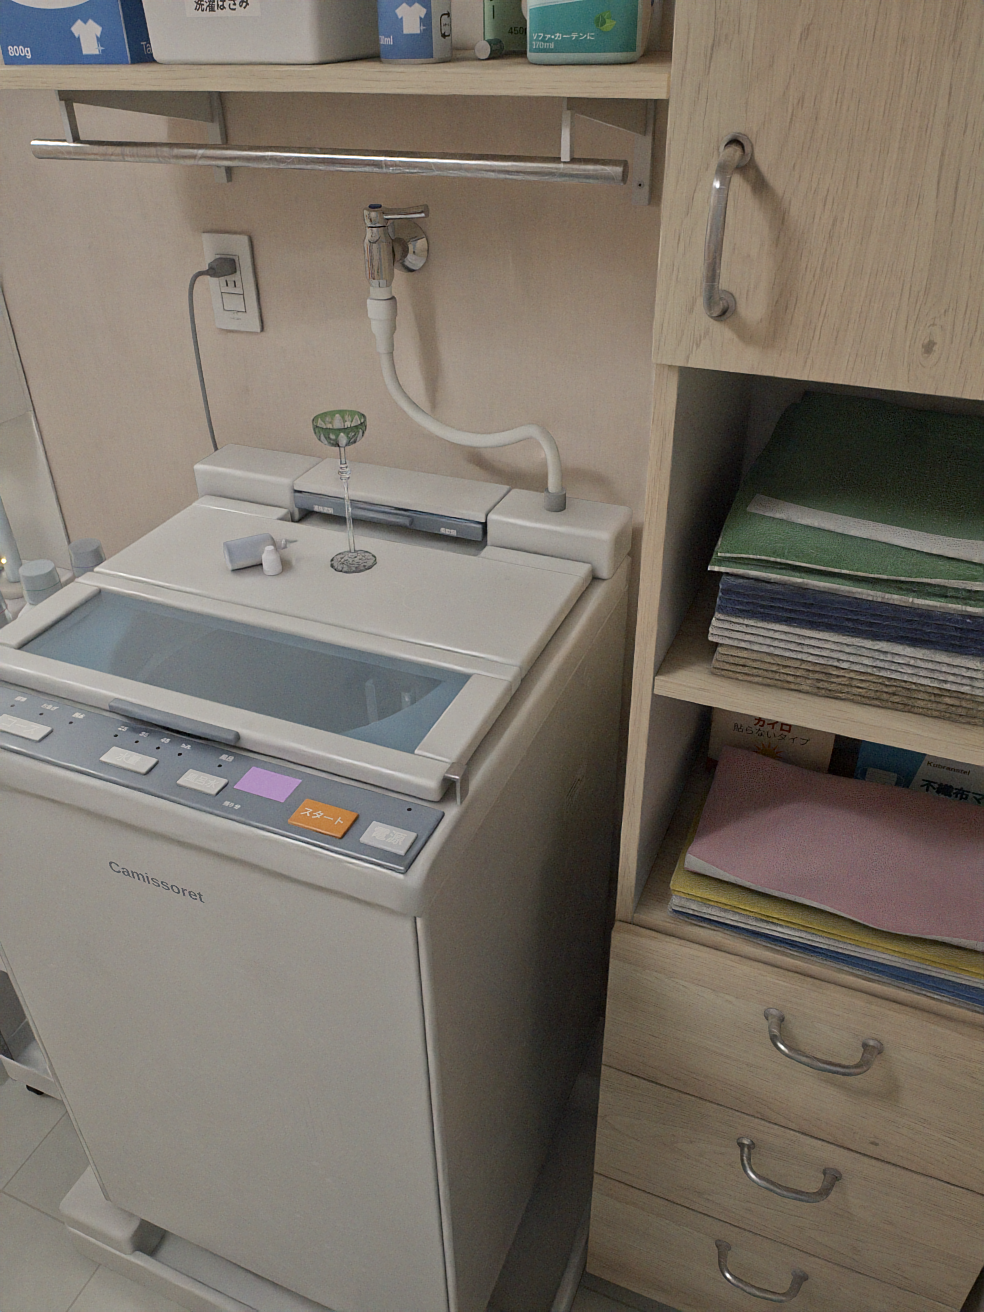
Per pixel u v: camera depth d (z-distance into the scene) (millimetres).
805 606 830
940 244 619
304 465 1304
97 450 1553
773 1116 1110
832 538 833
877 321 656
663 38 972
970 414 964
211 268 1250
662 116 1008
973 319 633
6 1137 1710
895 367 666
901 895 976
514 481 1293
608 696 1264
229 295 1303
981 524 835
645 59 858
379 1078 974
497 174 853
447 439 1208
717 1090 1124
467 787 855
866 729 840
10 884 1068
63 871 1008
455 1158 1043
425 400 1283
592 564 1154
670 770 1102
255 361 1354
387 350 1180
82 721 950
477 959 970
